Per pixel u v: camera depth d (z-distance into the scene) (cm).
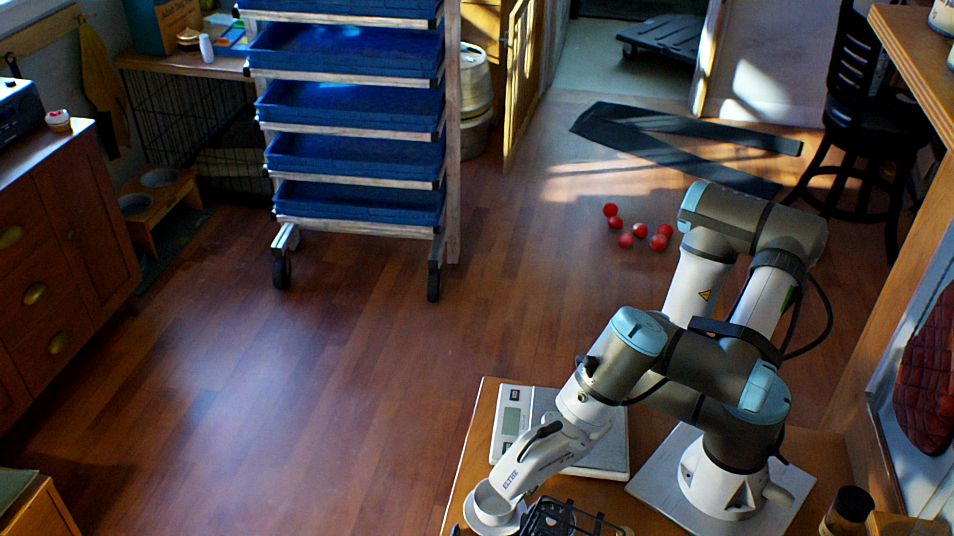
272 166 251.5
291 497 205.6
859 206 317.1
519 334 259.4
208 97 360.9
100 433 222.5
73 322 226.8
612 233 309.3
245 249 297.0
